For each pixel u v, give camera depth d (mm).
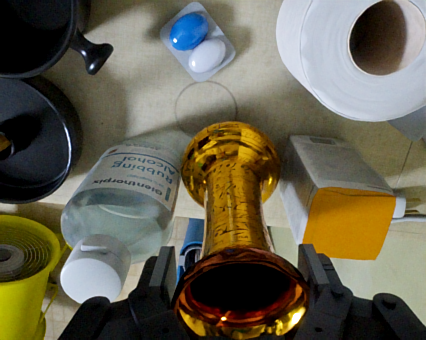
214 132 308
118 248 222
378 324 147
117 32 322
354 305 155
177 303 176
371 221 264
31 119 346
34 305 1283
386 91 243
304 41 231
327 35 229
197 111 349
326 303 149
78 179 379
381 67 257
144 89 341
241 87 339
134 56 330
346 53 233
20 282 1142
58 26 314
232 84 338
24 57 273
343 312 144
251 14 314
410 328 135
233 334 201
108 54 286
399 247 497
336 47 232
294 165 314
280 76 335
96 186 267
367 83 241
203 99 344
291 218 307
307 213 265
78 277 211
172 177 311
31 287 1215
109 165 302
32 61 267
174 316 138
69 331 140
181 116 351
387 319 139
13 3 307
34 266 1366
